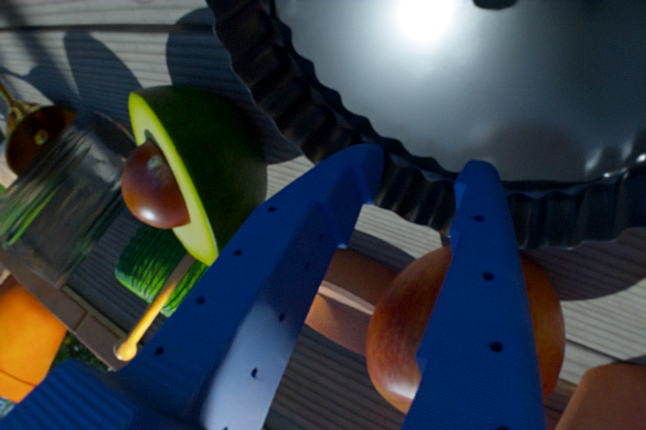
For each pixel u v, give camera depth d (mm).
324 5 98
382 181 134
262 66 116
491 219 57
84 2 150
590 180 98
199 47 141
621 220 85
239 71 113
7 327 496
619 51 68
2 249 485
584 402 165
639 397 144
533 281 123
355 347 280
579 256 126
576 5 67
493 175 64
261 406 66
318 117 129
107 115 239
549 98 86
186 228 171
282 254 65
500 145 106
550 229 103
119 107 220
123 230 432
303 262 70
